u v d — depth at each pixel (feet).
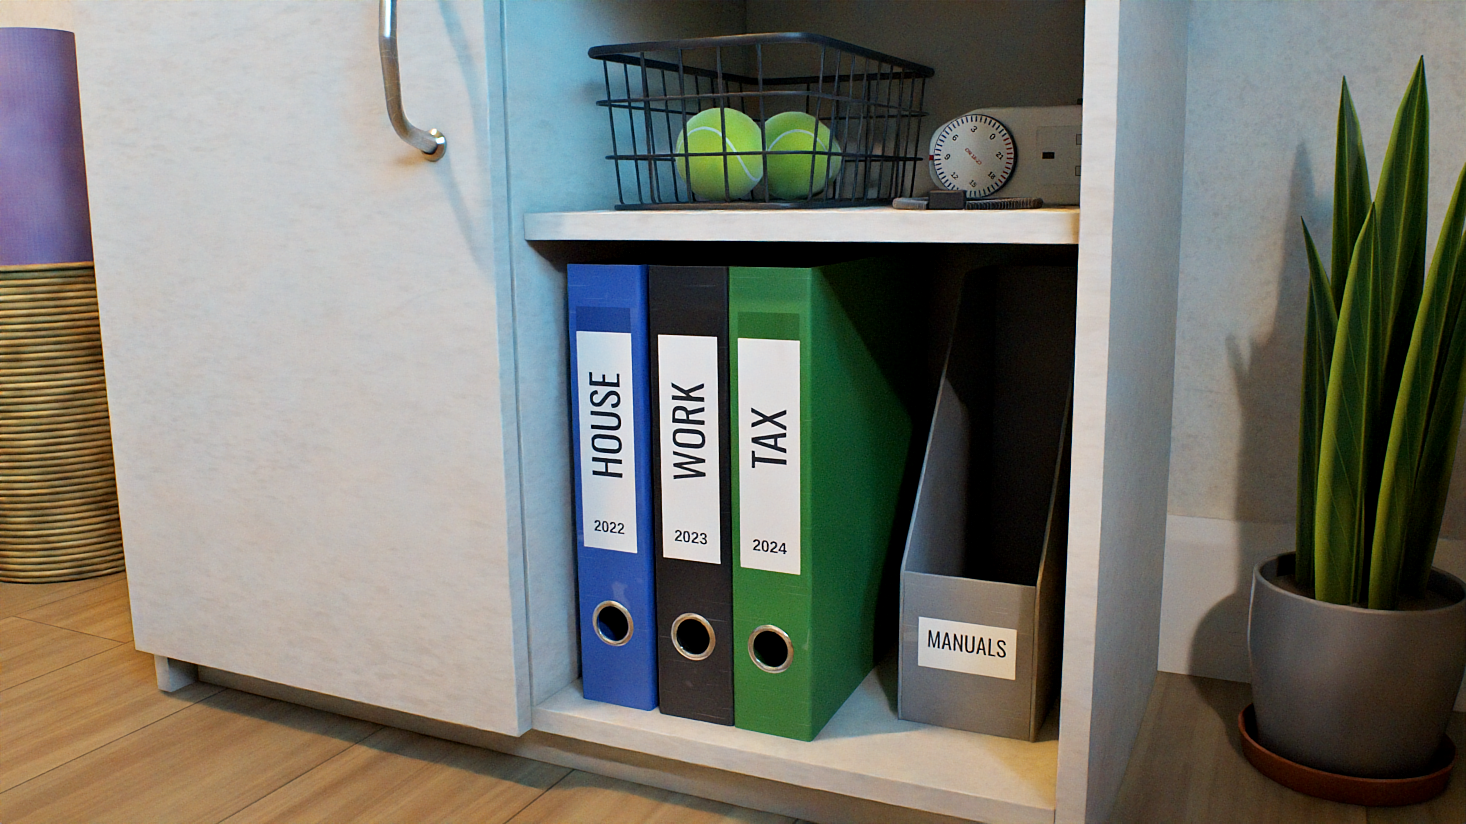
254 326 2.956
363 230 2.758
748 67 3.682
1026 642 2.607
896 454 3.140
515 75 2.628
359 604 2.958
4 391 4.229
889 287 2.993
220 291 2.987
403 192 2.691
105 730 3.182
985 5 3.351
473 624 2.812
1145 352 2.679
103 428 4.405
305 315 2.877
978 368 3.199
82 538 4.423
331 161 2.766
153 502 3.227
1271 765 2.821
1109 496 2.298
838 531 2.742
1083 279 2.159
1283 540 3.321
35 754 3.037
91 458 4.390
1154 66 2.536
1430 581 2.909
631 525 2.764
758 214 2.449
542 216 2.669
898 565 3.224
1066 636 2.280
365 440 2.860
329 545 2.968
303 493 2.977
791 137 2.912
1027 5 3.303
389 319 2.768
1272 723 2.845
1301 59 3.142
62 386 4.284
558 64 2.774
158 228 3.046
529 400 2.760
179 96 2.941
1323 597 2.777
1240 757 2.961
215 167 2.926
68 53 4.389
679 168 2.801
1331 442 2.690
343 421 2.880
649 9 3.129
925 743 2.645
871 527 2.975
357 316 2.808
